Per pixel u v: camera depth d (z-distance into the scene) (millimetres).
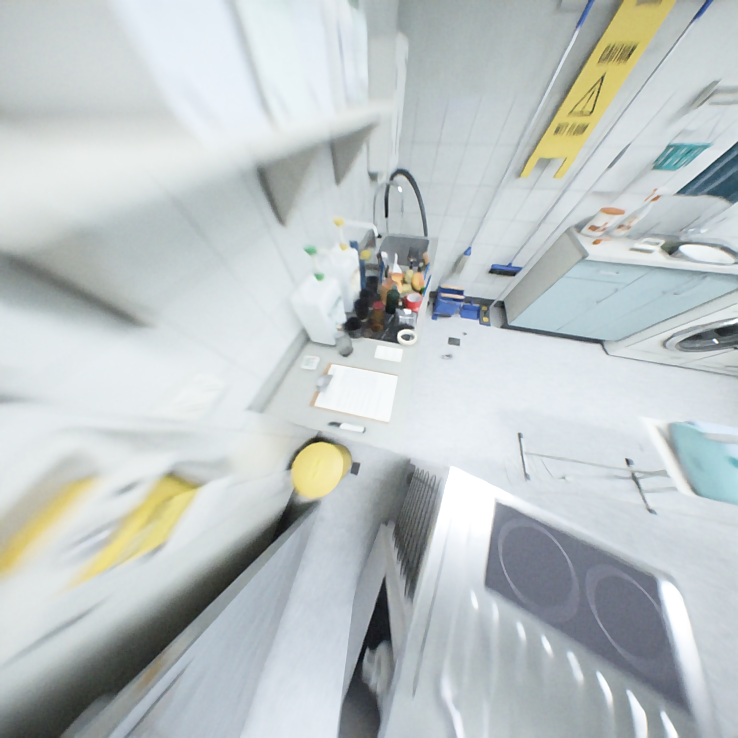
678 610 394
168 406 334
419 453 1318
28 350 207
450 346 1867
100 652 350
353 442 1366
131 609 385
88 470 273
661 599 403
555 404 1509
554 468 1254
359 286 876
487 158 1202
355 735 495
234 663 521
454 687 350
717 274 1110
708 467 506
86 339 244
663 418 1433
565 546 452
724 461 494
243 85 168
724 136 942
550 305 1562
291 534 743
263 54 174
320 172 620
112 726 233
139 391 309
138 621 406
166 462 261
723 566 988
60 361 229
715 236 1258
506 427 1411
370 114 416
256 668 727
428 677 352
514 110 1024
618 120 940
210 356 412
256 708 778
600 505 1140
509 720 331
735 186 856
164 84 122
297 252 610
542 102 948
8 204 86
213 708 468
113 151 110
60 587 192
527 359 1764
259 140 191
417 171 1338
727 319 1234
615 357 1763
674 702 336
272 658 847
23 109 151
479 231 1571
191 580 524
